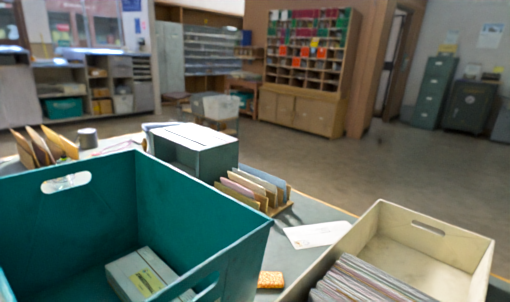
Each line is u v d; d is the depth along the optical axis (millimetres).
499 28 5132
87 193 704
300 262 813
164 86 6070
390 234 932
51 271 679
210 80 7446
